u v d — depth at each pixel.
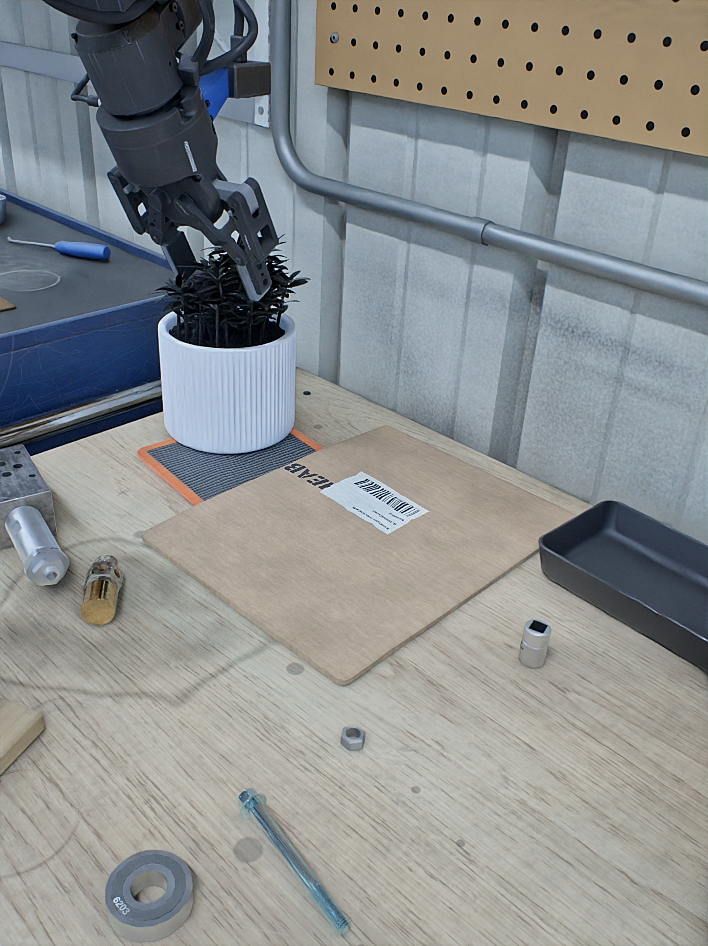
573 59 0.604
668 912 0.422
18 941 0.393
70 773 0.475
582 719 0.529
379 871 0.434
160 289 0.712
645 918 0.419
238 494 0.712
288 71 0.819
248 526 0.673
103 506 0.703
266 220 0.649
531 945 0.404
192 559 0.638
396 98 0.722
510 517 0.712
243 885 0.423
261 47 0.833
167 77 0.581
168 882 0.409
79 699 0.522
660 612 0.574
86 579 0.599
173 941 0.397
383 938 0.404
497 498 0.736
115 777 0.474
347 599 0.609
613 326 0.678
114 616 0.588
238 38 0.649
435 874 0.434
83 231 1.154
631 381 0.683
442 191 0.751
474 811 0.467
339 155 0.838
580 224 0.669
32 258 1.049
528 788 0.482
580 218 0.668
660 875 0.439
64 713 0.512
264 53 0.833
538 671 0.563
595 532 0.692
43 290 0.955
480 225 0.711
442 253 0.773
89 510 0.697
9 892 0.413
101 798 0.462
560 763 0.499
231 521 0.678
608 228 0.654
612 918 0.418
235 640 0.574
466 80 0.669
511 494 0.743
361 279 0.854
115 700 0.523
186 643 0.569
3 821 0.447
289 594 0.610
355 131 0.797
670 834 0.461
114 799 0.462
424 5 0.673
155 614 0.592
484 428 0.806
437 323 0.804
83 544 0.657
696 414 0.655
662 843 0.456
